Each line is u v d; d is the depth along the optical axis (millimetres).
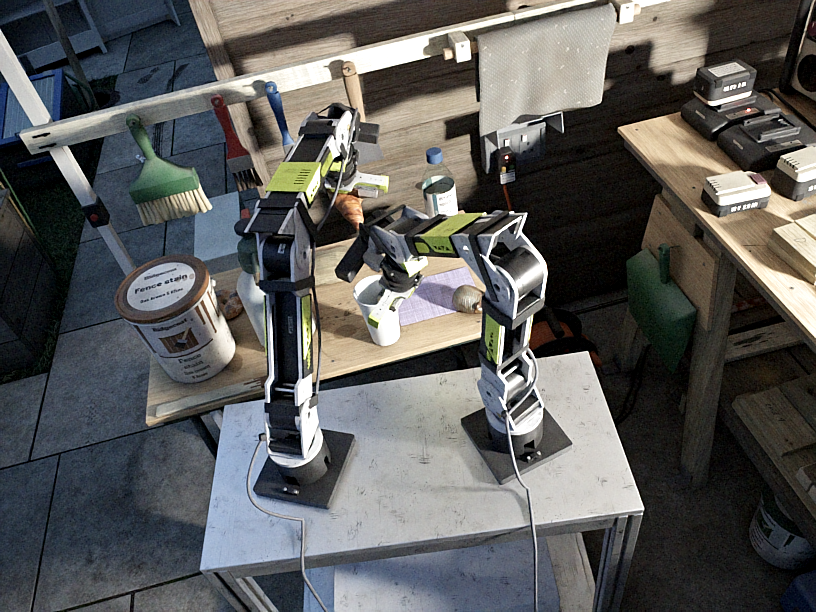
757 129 1404
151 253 2950
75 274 2922
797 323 1099
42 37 4819
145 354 2497
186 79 4249
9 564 1944
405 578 1496
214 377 1382
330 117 1182
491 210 1989
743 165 1382
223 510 1110
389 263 1088
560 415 1148
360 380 2255
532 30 1304
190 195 1403
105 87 4346
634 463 1890
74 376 2467
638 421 1985
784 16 1757
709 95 1448
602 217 2117
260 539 1063
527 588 1442
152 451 2167
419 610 1441
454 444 1138
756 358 1702
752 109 1470
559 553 1587
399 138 1751
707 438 1687
